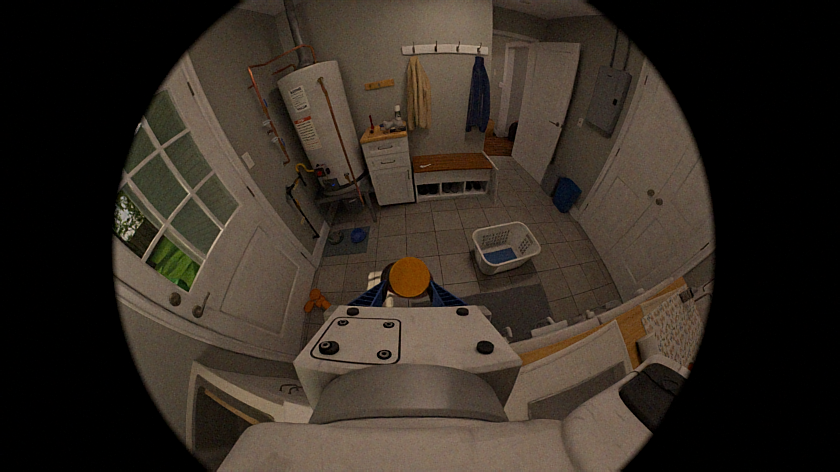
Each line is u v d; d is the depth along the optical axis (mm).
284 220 1276
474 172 1850
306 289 1513
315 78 856
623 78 476
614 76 549
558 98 1320
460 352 52
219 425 291
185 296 417
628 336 234
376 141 1447
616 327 258
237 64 473
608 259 1297
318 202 1734
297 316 1312
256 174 935
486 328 66
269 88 855
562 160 1806
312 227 1609
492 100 3218
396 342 59
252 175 898
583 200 1595
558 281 1369
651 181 658
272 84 871
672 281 278
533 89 1642
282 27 625
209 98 403
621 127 788
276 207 1176
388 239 1872
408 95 1371
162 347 229
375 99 1452
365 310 83
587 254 1479
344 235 1975
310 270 1621
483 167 1760
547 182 2027
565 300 1251
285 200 1287
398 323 72
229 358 581
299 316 1339
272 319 1020
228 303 682
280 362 973
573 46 711
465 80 1302
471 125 1604
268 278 1053
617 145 909
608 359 224
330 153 1365
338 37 874
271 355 901
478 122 1566
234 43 352
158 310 256
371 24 820
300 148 1454
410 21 824
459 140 1871
